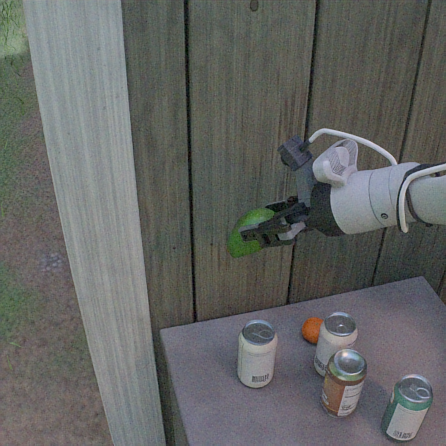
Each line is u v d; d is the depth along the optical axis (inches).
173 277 41.40
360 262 46.07
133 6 28.97
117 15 28.25
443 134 40.24
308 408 36.70
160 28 30.12
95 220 35.57
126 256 38.00
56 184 33.25
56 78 29.36
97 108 31.10
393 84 36.42
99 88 30.42
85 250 36.76
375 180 24.79
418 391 32.16
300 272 44.77
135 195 35.29
